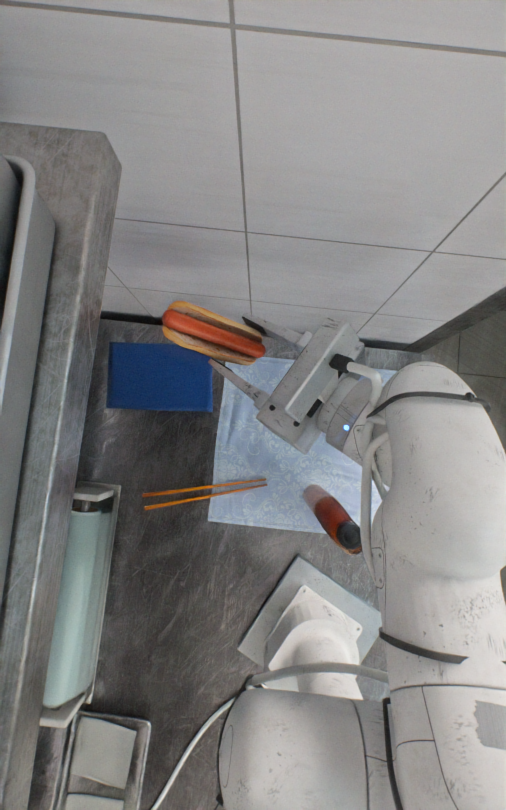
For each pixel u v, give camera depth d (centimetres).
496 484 22.9
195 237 42.0
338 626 58.6
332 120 25.0
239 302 61.1
